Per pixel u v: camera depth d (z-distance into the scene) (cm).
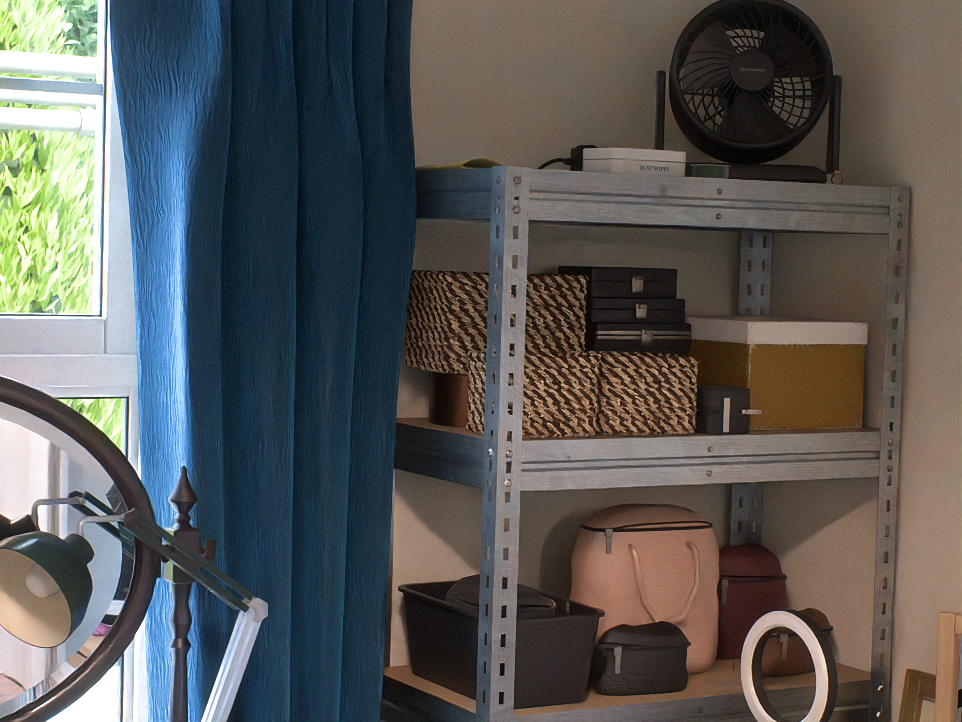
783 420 295.8
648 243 322.9
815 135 319.6
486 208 268.4
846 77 313.2
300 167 280.5
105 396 293.9
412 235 282.9
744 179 296.2
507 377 265.9
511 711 269.5
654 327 298.4
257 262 273.6
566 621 276.0
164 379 277.4
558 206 268.3
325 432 278.4
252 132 275.0
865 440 297.2
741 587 312.2
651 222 275.8
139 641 297.1
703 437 282.5
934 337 296.7
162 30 274.0
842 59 314.0
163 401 277.6
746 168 296.2
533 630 273.6
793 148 324.3
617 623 294.9
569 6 312.8
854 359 301.5
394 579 303.9
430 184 281.5
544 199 267.4
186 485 261.4
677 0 322.7
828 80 297.0
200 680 273.6
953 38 293.1
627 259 321.1
